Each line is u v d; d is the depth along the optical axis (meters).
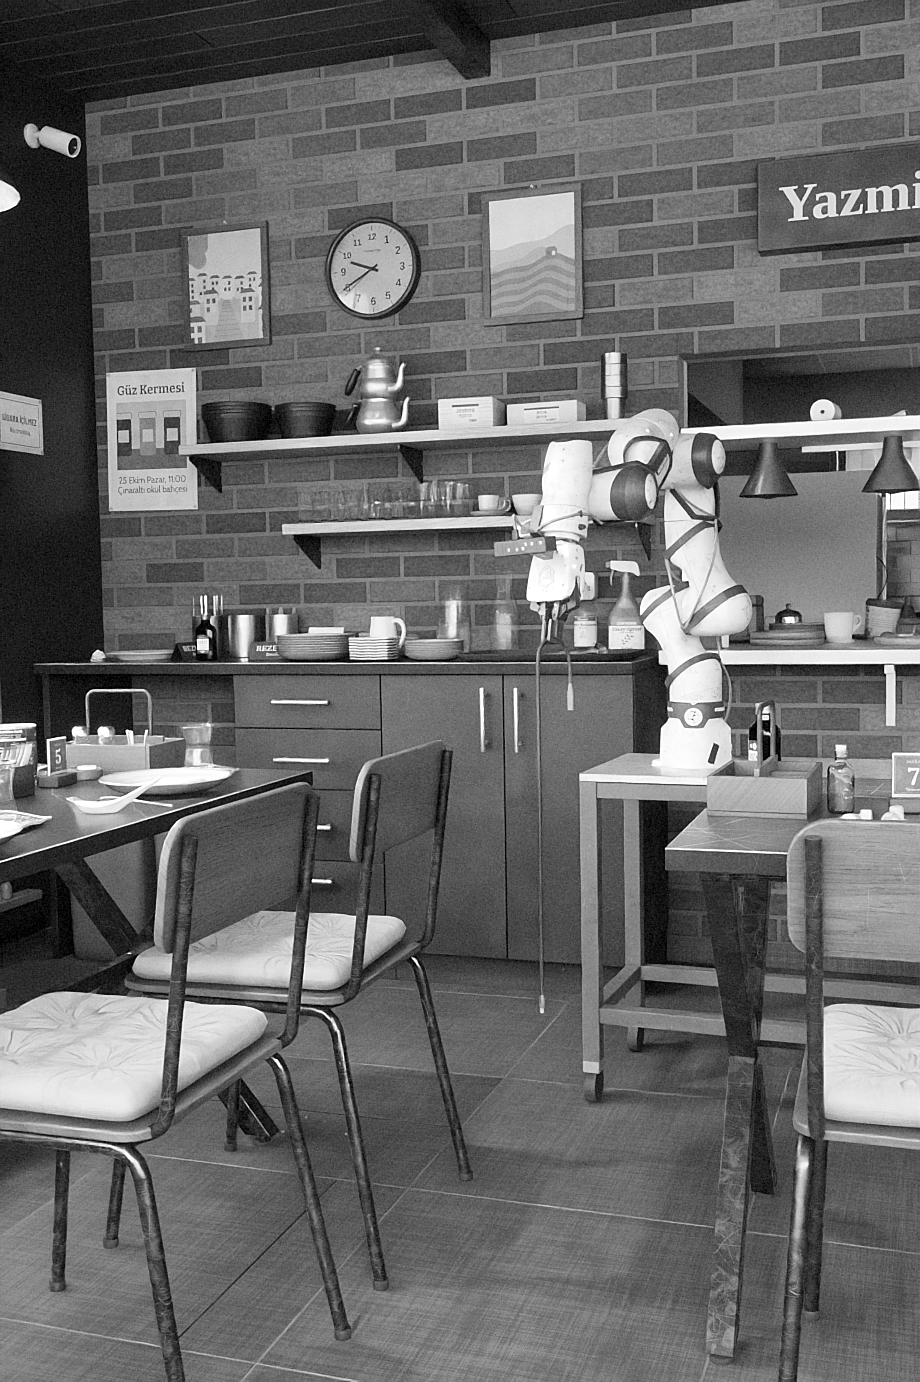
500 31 3.960
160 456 4.460
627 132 3.915
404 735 3.751
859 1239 2.280
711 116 3.839
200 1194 2.500
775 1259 2.217
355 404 4.138
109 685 4.436
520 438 3.906
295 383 4.298
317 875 3.865
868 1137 1.575
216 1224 2.378
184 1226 2.373
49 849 1.889
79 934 4.166
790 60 3.762
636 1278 2.164
